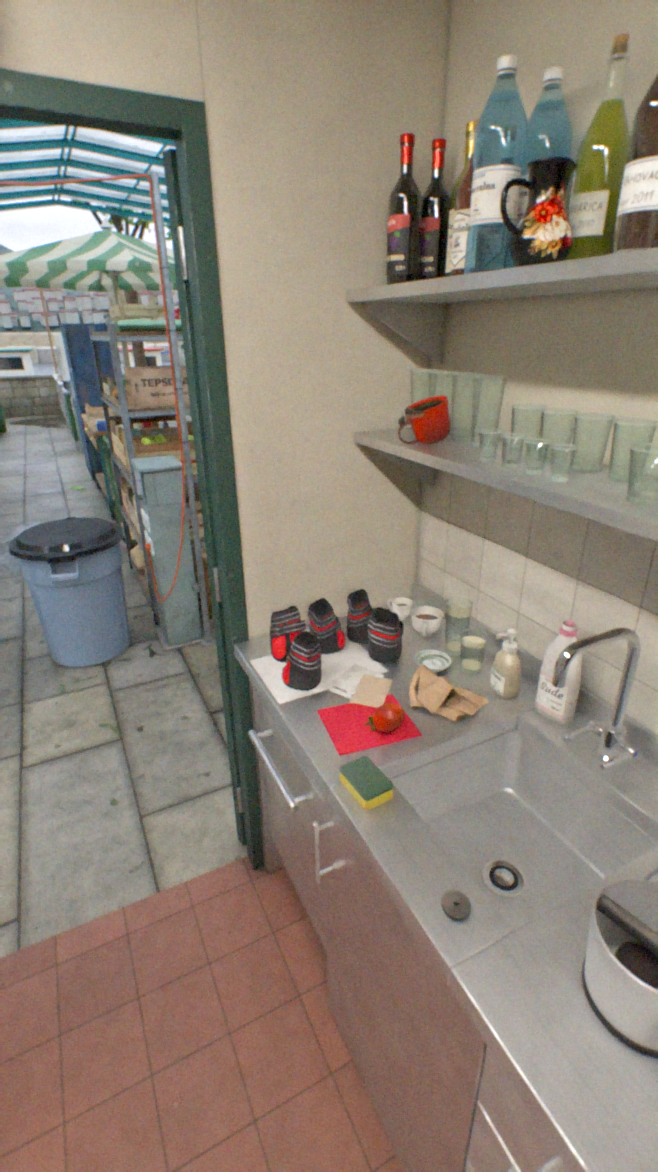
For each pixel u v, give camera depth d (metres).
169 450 3.501
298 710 1.273
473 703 1.258
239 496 1.404
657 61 0.872
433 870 0.892
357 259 1.323
